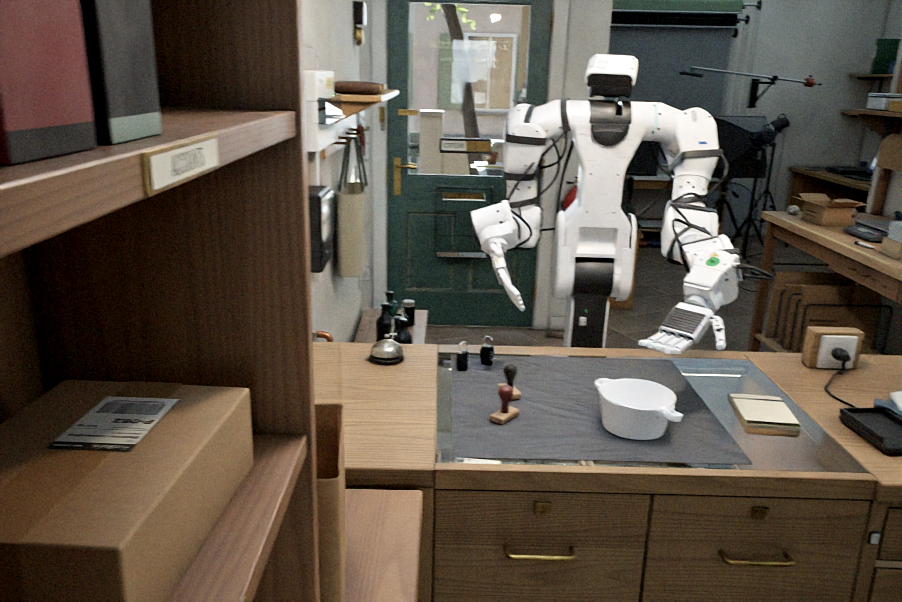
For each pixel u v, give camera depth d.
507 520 1.372
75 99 0.308
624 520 1.373
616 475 1.342
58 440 0.572
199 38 0.653
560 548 1.390
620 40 7.331
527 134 2.008
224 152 0.456
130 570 0.464
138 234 0.703
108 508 0.488
